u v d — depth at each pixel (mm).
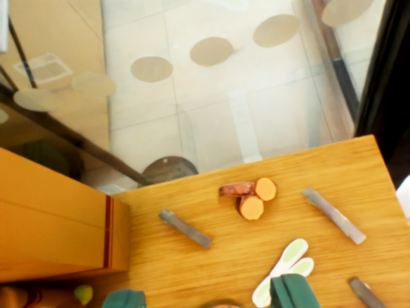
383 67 483
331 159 504
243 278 479
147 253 526
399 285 434
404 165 716
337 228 471
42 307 464
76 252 416
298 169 511
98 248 458
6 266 365
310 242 473
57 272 452
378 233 458
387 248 450
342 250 461
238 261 488
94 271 488
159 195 554
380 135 644
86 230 441
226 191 509
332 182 493
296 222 486
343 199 482
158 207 547
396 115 575
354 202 477
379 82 513
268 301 452
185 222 527
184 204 538
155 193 557
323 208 469
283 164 519
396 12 398
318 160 508
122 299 111
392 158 668
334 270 455
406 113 533
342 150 505
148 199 557
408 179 1283
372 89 537
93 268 460
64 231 402
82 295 515
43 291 482
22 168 361
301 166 511
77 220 427
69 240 408
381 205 468
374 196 474
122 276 524
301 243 465
